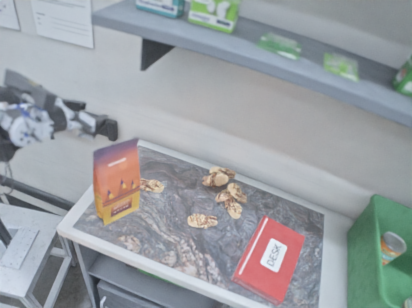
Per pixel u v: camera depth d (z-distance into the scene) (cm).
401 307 74.1
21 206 181.1
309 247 82.2
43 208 172.1
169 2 50.1
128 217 79.3
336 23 55.1
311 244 83.0
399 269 82.2
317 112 71.5
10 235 117.2
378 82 48.4
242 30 53.4
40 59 89.2
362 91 44.1
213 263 74.4
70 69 88.5
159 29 46.9
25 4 75.6
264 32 55.0
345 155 77.5
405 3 48.3
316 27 57.1
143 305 105.4
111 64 82.3
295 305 70.4
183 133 93.4
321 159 81.6
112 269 102.9
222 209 85.9
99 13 48.5
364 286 66.5
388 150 71.3
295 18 57.3
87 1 69.3
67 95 97.6
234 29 53.0
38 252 118.9
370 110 44.2
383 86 47.6
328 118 71.5
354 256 77.3
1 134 49.3
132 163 67.0
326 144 77.3
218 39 47.8
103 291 109.1
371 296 61.8
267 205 89.8
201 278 71.4
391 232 75.0
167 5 50.7
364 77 48.6
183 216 82.2
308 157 82.8
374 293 61.0
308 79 44.4
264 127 80.9
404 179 75.5
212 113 83.7
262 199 91.1
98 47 79.3
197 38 46.5
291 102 72.2
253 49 47.3
